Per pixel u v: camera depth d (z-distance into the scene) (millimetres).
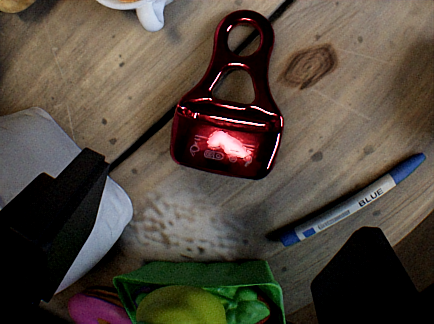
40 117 216
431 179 177
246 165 175
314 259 177
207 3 230
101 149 219
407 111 192
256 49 218
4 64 247
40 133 193
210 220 197
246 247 188
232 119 206
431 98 191
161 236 198
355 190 187
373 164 189
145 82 225
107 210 179
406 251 754
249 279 145
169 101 220
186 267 176
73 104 230
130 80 227
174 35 229
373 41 207
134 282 147
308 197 191
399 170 175
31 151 167
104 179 70
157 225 201
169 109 220
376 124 195
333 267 67
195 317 101
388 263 51
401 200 178
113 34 236
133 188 210
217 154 180
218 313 113
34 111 222
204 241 193
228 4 227
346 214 173
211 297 125
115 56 232
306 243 182
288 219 189
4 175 131
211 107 203
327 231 182
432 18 202
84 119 226
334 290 59
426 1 205
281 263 181
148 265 178
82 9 244
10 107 238
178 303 110
